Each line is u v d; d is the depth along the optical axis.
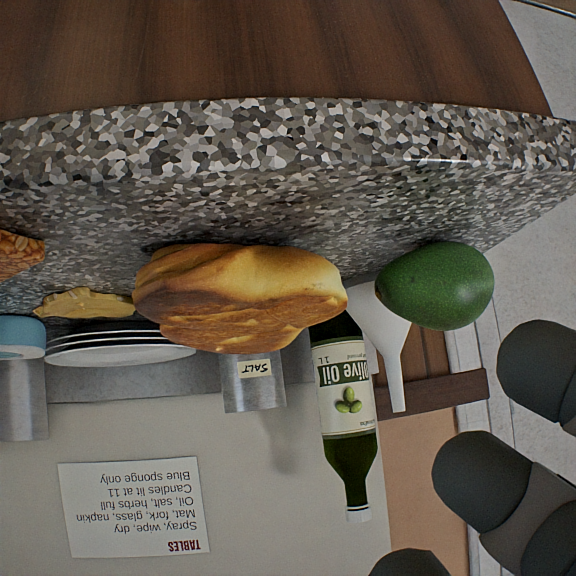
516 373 0.104
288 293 0.288
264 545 0.629
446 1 0.298
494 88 0.279
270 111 0.223
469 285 0.330
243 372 0.573
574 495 0.089
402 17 0.284
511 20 1.085
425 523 0.699
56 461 0.615
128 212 0.245
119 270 0.338
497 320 0.826
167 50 0.248
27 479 0.600
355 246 0.352
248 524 0.634
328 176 0.235
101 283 0.363
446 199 0.280
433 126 0.236
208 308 0.299
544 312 0.848
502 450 0.112
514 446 0.769
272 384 0.580
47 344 0.513
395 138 0.229
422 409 0.727
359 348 0.583
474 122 0.242
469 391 0.747
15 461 0.604
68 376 0.642
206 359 0.681
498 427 0.756
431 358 0.772
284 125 0.222
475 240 0.372
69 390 0.637
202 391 0.668
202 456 0.652
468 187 0.264
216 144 0.214
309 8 0.273
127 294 0.405
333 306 0.315
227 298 0.284
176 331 0.342
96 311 0.414
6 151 0.198
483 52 0.288
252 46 0.257
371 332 0.454
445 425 0.748
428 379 0.742
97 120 0.209
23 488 0.595
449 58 0.280
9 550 0.562
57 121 0.206
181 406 0.667
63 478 0.608
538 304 0.850
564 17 1.154
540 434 0.780
